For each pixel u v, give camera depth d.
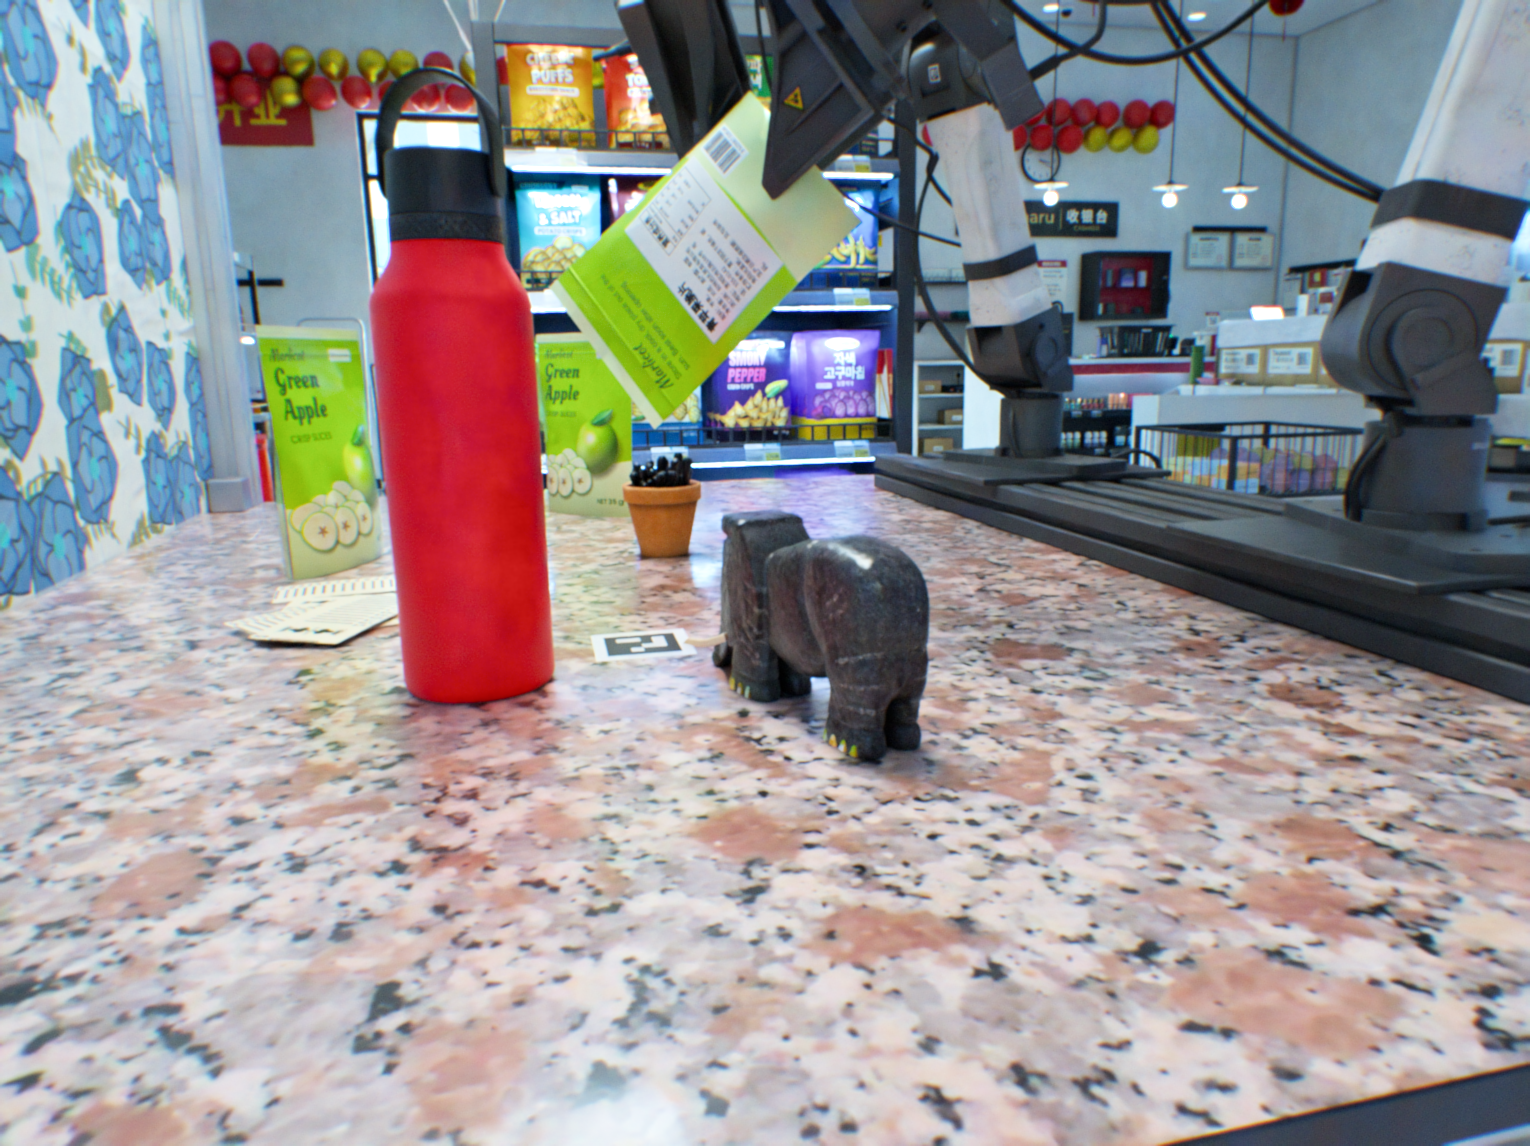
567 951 0.278
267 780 0.397
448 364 0.449
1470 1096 0.226
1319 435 2.703
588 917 0.295
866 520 1.008
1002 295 0.963
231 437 1.172
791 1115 0.216
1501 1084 0.228
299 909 0.302
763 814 0.360
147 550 0.909
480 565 0.469
